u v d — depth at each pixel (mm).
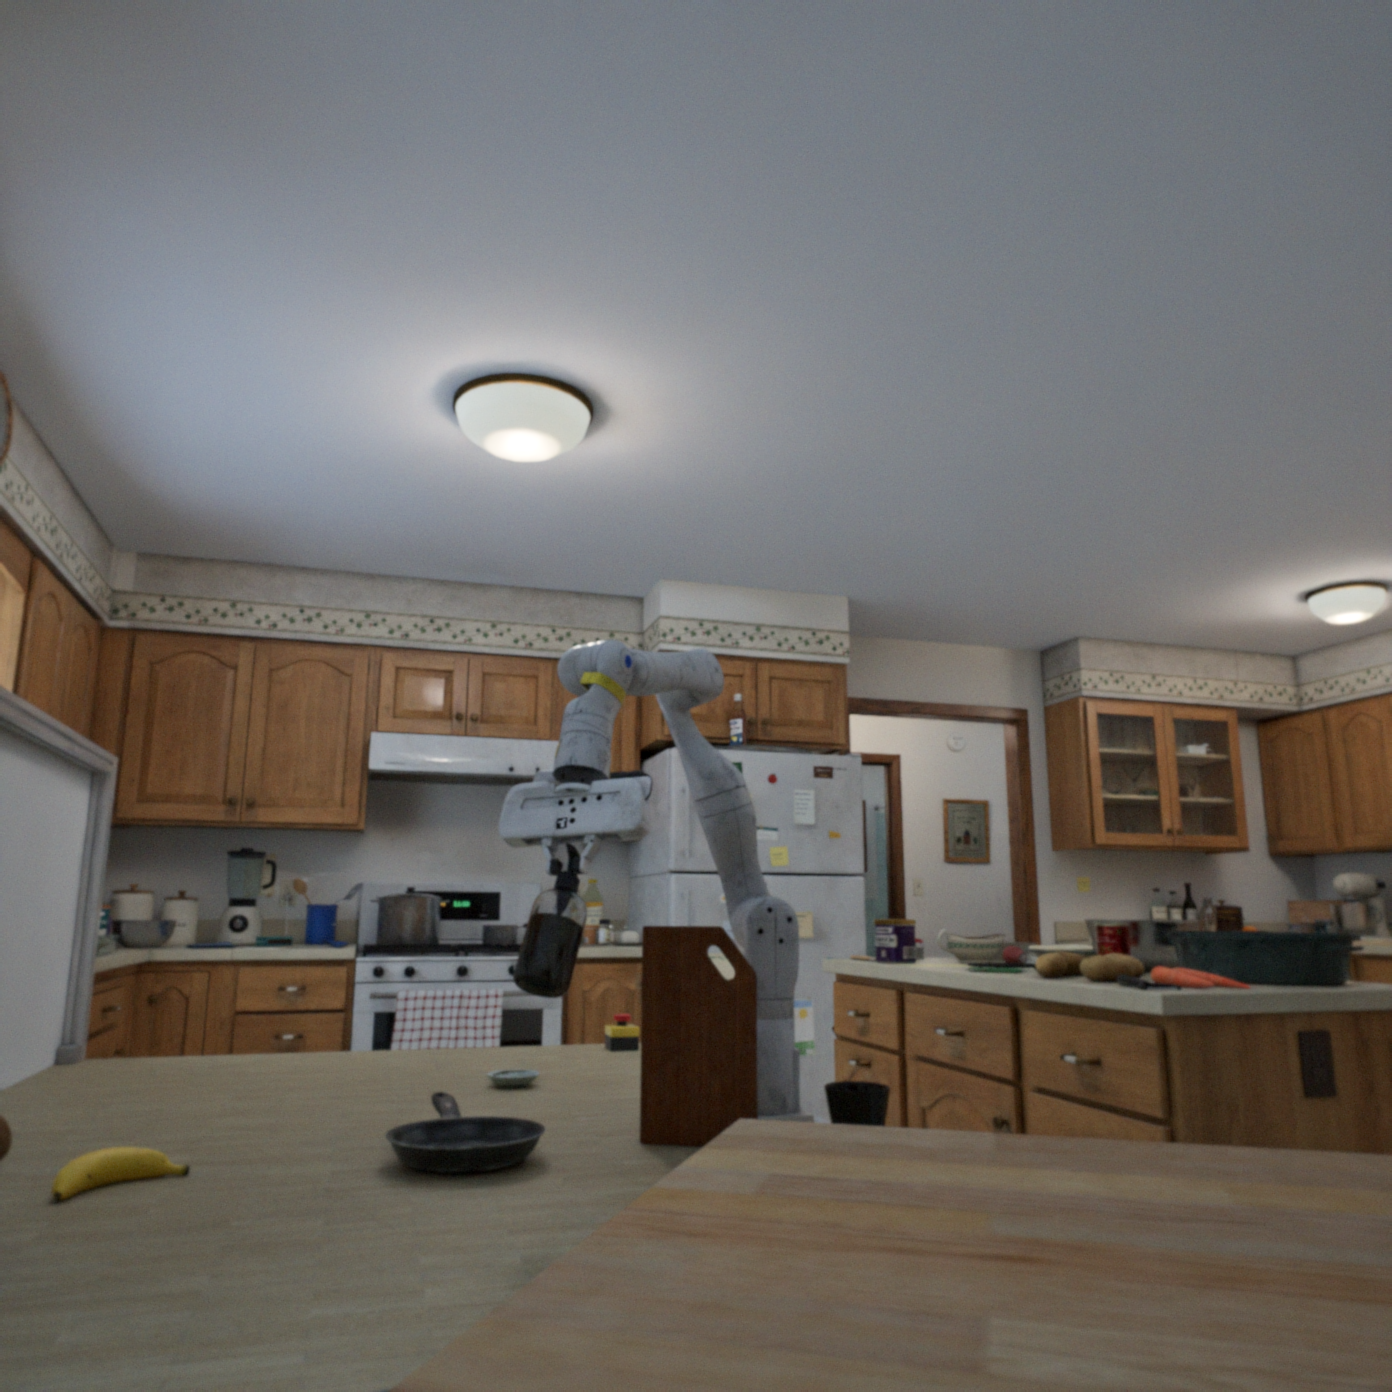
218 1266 986
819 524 3948
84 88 1870
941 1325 305
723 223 2228
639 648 4819
